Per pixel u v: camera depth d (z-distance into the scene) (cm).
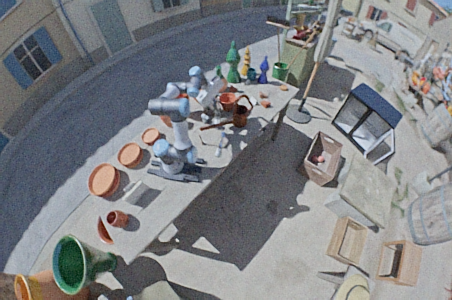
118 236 70.4
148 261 128.0
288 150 185.8
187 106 57.3
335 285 101.0
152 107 56.2
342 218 127.4
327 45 120.0
